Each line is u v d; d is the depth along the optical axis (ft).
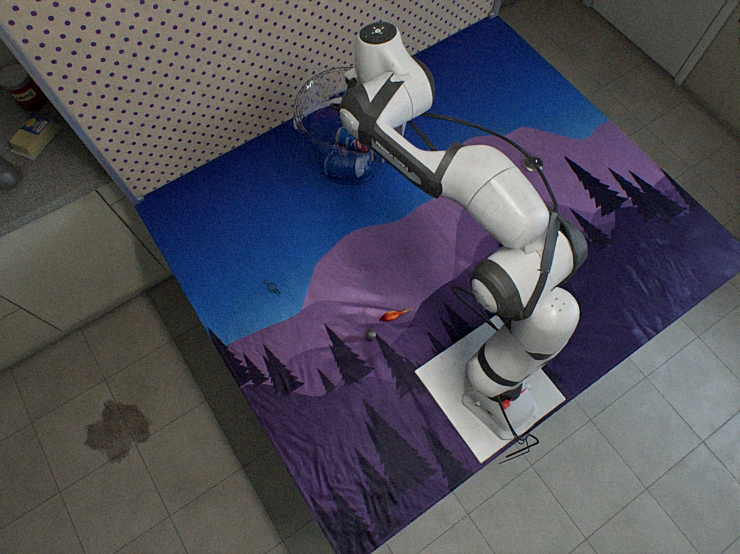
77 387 7.756
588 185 5.938
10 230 5.515
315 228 5.720
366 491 4.678
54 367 7.873
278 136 6.203
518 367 3.628
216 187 5.925
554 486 7.226
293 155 6.097
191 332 8.089
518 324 3.289
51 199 5.545
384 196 5.880
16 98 5.824
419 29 6.392
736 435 7.493
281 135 6.209
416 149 3.017
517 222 2.802
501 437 4.778
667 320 5.309
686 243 5.651
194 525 7.032
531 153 6.110
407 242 5.654
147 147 5.384
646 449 7.417
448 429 4.889
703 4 8.885
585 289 5.441
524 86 6.504
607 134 6.217
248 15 4.872
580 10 10.800
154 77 4.806
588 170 6.018
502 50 6.737
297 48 5.517
